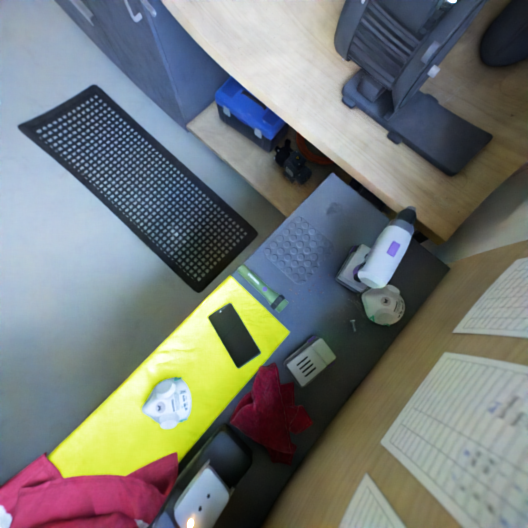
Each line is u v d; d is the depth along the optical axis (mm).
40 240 1683
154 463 659
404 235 572
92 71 1944
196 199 1772
